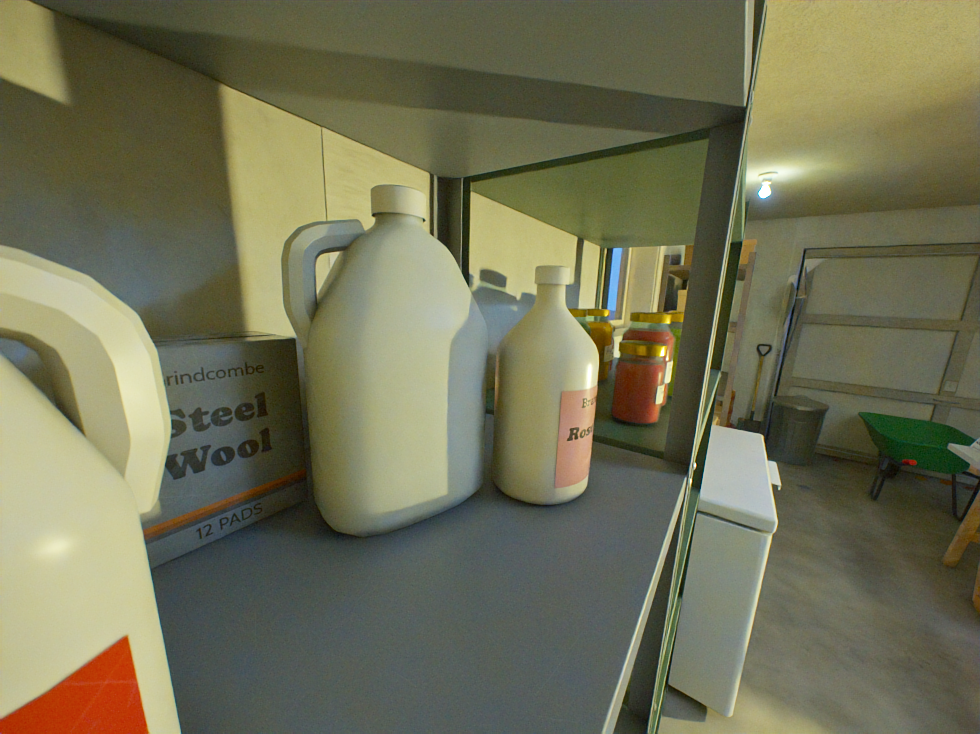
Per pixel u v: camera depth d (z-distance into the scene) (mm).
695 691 1330
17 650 74
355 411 247
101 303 94
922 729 1305
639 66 273
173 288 316
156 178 297
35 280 84
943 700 1406
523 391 308
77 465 86
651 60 266
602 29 238
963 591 1967
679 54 259
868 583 1998
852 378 3556
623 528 301
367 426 252
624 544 281
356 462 255
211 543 265
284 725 156
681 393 418
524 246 795
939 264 3131
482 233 665
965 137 1869
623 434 517
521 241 781
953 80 1419
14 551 73
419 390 268
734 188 338
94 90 263
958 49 1253
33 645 76
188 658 182
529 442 313
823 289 3579
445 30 244
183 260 318
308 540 272
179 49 274
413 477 279
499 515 313
